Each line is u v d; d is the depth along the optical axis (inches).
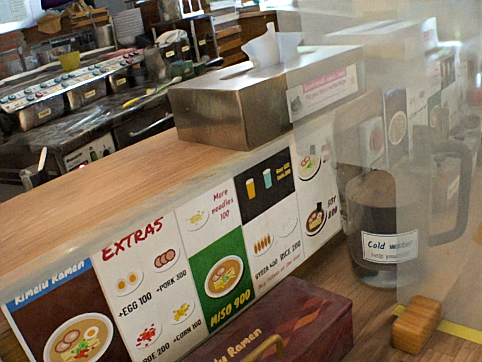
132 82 98.55
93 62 93.00
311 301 17.09
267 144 19.08
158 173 18.05
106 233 13.92
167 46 92.63
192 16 101.23
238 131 18.41
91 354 14.04
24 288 12.07
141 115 74.18
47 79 80.25
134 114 71.71
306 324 15.92
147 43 106.27
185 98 20.18
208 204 16.91
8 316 11.78
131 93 84.79
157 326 15.98
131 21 106.71
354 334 18.34
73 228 14.55
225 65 115.29
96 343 14.14
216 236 17.47
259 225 19.23
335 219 23.68
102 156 67.06
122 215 14.88
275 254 20.38
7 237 14.72
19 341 12.10
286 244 20.86
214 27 111.09
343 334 16.69
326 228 23.17
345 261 23.46
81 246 13.35
